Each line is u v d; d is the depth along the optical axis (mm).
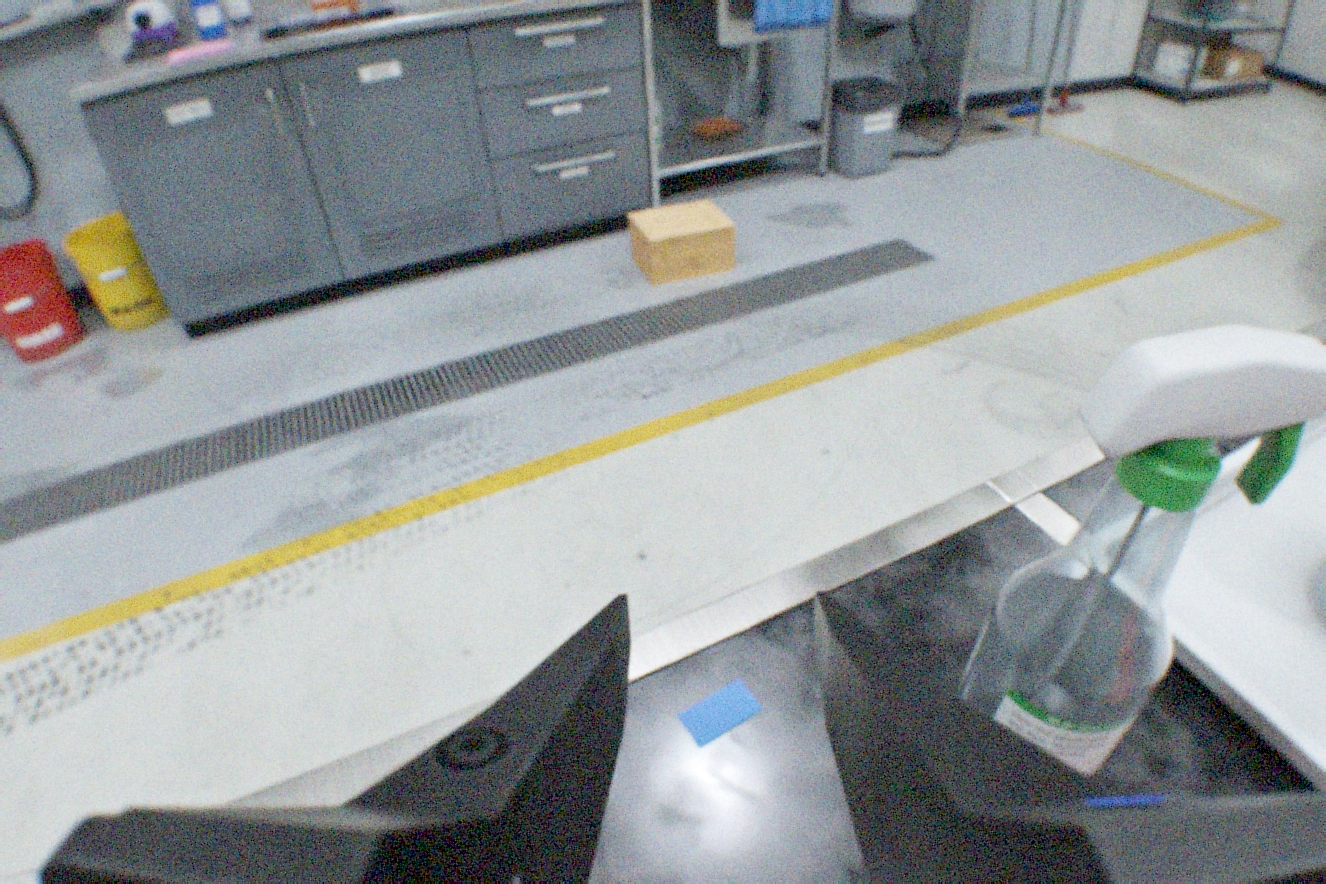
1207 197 3165
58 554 1654
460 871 60
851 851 362
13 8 2024
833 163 3411
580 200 2755
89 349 2437
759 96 3562
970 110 4214
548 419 2004
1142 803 58
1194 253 2702
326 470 1870
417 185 2450
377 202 2421
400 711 1327
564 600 1518
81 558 1643
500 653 1422
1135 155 3612
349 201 2376
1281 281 2522
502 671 1390
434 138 2388
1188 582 478
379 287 2656
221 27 2158
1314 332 731
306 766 1241
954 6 3748
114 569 1614
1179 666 432
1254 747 385
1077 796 66
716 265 2630
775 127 3423
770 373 2139
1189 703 412
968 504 552
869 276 2590
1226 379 225
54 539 1695
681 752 408
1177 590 473
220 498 1798
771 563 1575
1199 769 379
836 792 387
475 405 2068
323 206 2346
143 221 2106
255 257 2333
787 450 1866
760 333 2316
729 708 428
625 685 116
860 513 1683
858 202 3130
